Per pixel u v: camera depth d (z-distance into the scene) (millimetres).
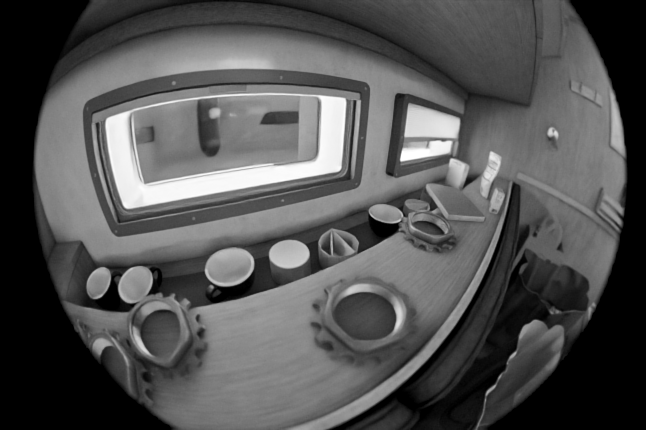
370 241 443
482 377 108
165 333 94
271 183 388
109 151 162
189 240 311
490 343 266
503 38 170
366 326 161
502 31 151
